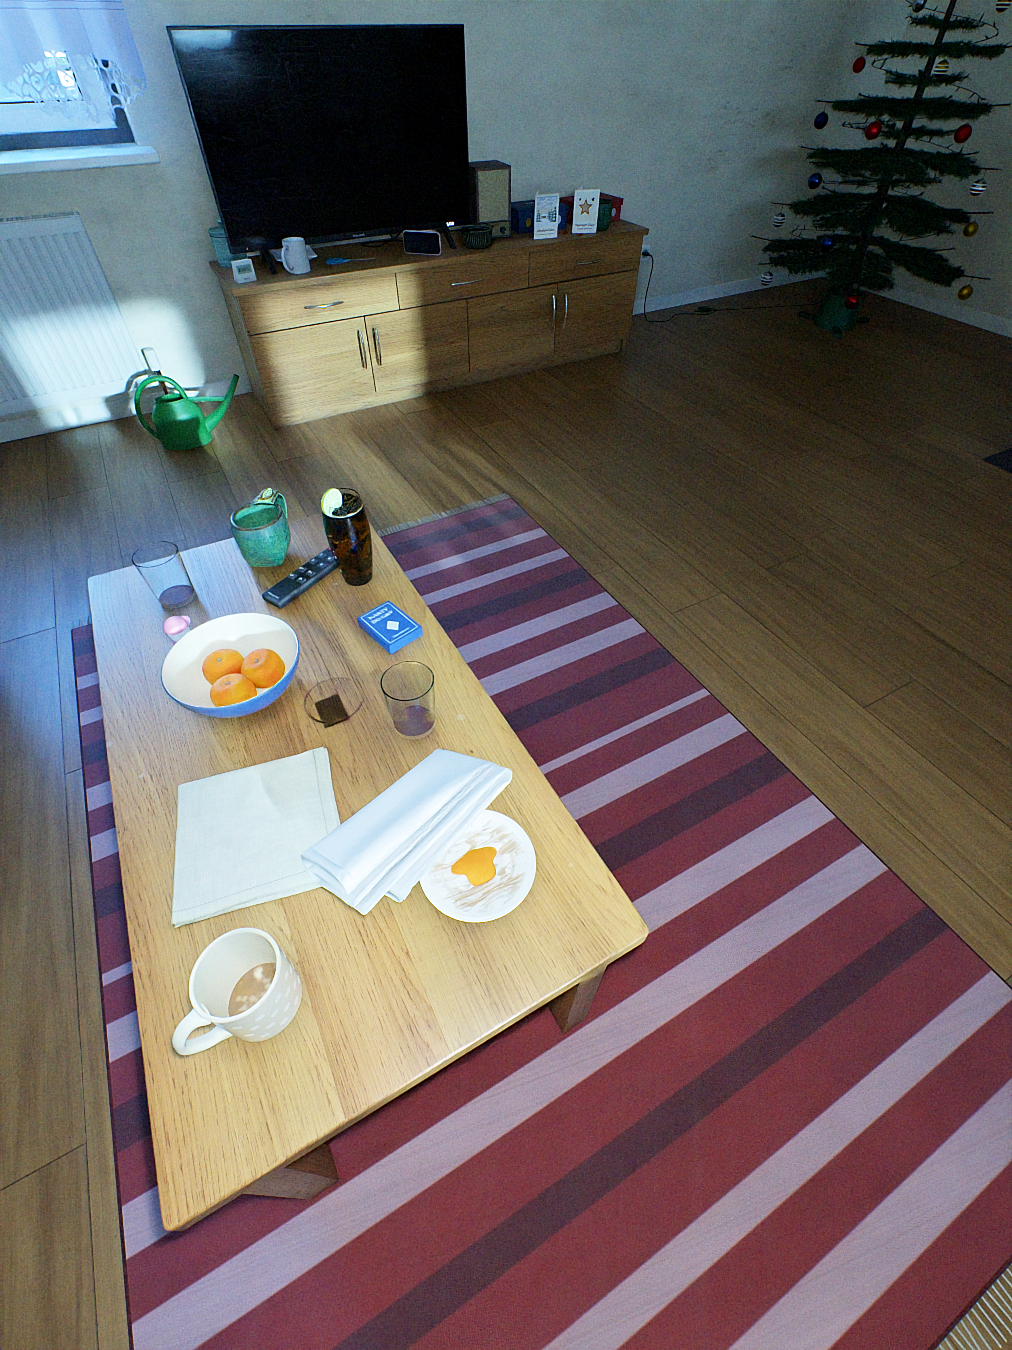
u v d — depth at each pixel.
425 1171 0.879
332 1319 0.779
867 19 2.973
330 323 2.280
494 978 0.641
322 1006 0.623
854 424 2.495
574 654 1.590
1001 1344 0.768
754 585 1.791
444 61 2.080
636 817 1.266
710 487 2.163
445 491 2.146
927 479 2.199
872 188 3.486
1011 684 1.525
